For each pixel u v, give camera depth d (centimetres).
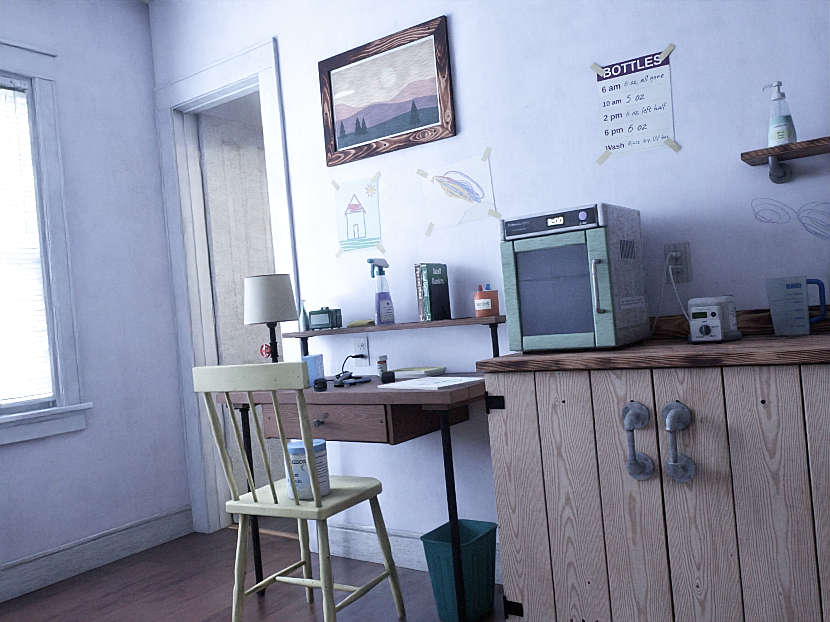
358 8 268.4
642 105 208.4
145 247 332.3
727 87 194.9
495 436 188.2
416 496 264.4
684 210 203.2
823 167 182.6
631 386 166.2
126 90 330.2
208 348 342.3
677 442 160.7
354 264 276.1
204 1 319.4
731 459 154.2
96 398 307.3
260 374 193.5
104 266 314.8
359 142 270.3
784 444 147.9
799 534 147.2
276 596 250.8
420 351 259.9
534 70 227.9
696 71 199.3
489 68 237.3
